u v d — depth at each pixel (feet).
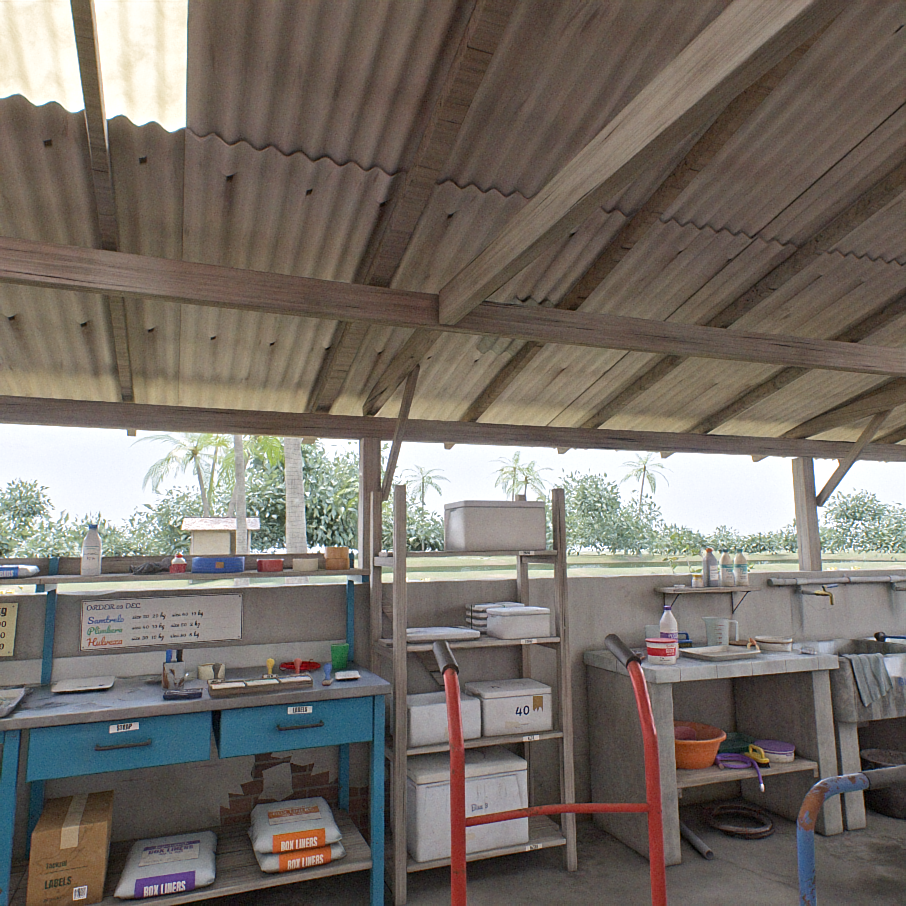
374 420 11.483
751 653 11.310
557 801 11.672
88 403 10.018
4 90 5.888
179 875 7.833
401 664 9.515
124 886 7.684
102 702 7.951
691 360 11.445
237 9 5.398
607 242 8.409
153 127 6.348
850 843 10.981
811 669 11.333
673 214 8.250
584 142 6.992
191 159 6.654
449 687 4.346
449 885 9.657
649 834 4.357
